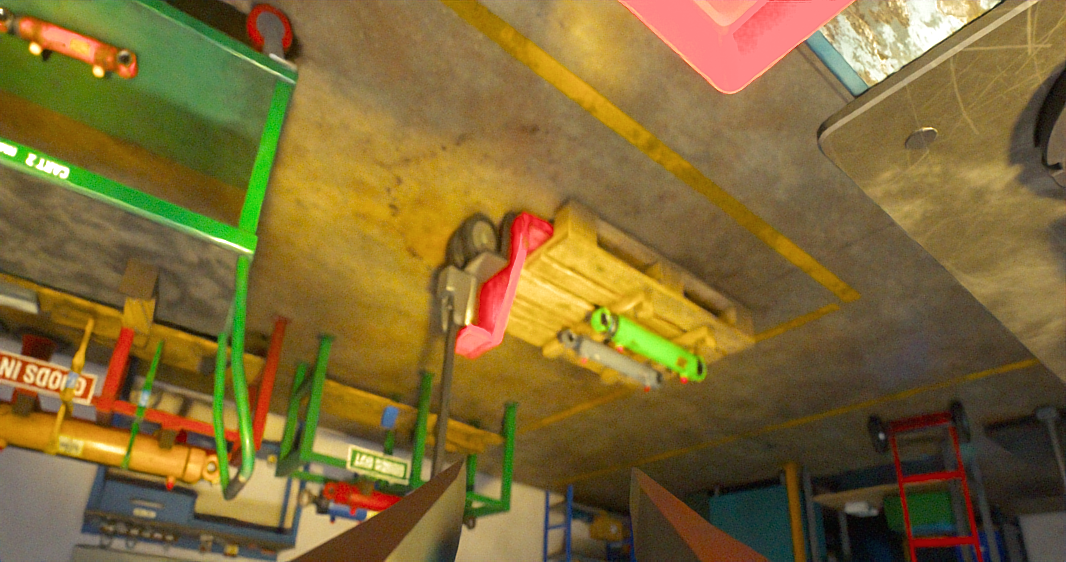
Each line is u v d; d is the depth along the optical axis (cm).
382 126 203.3
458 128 201.0
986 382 329.2
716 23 33.3
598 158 207.3
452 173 220.6
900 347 303.9
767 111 183.6
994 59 32.9
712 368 344.7
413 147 210.7
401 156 215.2
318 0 164.5
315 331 349.1
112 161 231.9
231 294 159.4
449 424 393.8
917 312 274.2
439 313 316.2
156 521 422.2
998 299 52.6
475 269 228.2
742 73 31.9
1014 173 39.9
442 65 179.5
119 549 411.2
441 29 169.0
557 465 553.6
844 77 36.2
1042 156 38.4
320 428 516.7
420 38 172.1
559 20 163.4
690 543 12.5
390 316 324.2
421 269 280.0
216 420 173.9
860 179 41.6
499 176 219.8
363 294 305.7
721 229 234.9
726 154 200.5
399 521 13.2
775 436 433.9
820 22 28.3
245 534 414.5
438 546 14.8
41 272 158.1
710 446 466.6
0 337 401.3
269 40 161.9
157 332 306.0
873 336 296.7
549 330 289.1
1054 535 537.4
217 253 142.0
